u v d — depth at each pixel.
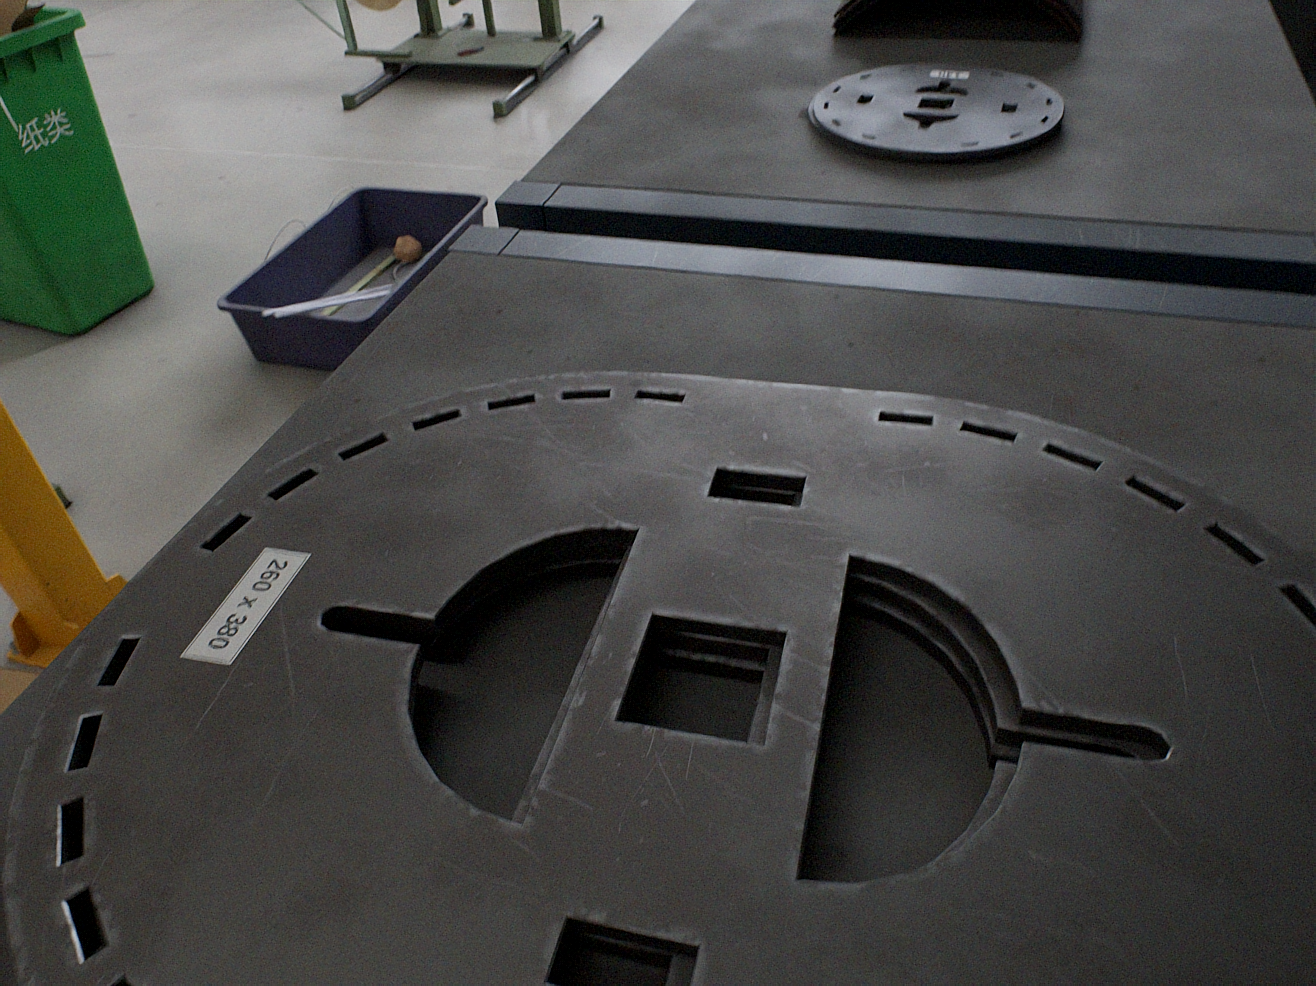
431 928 0.303
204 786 0.347
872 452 0.462
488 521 0.443
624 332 0.614
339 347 3.306
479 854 0.321
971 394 0.542
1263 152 0.749
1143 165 0.745
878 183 0.752
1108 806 0.319
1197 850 0.306
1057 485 0.436
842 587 0.399
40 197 3.407
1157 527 0.412
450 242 3.602
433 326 0.635
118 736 0.366
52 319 3.657
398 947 0.299
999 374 0.555
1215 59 0.903
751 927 0.297
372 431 0.500
